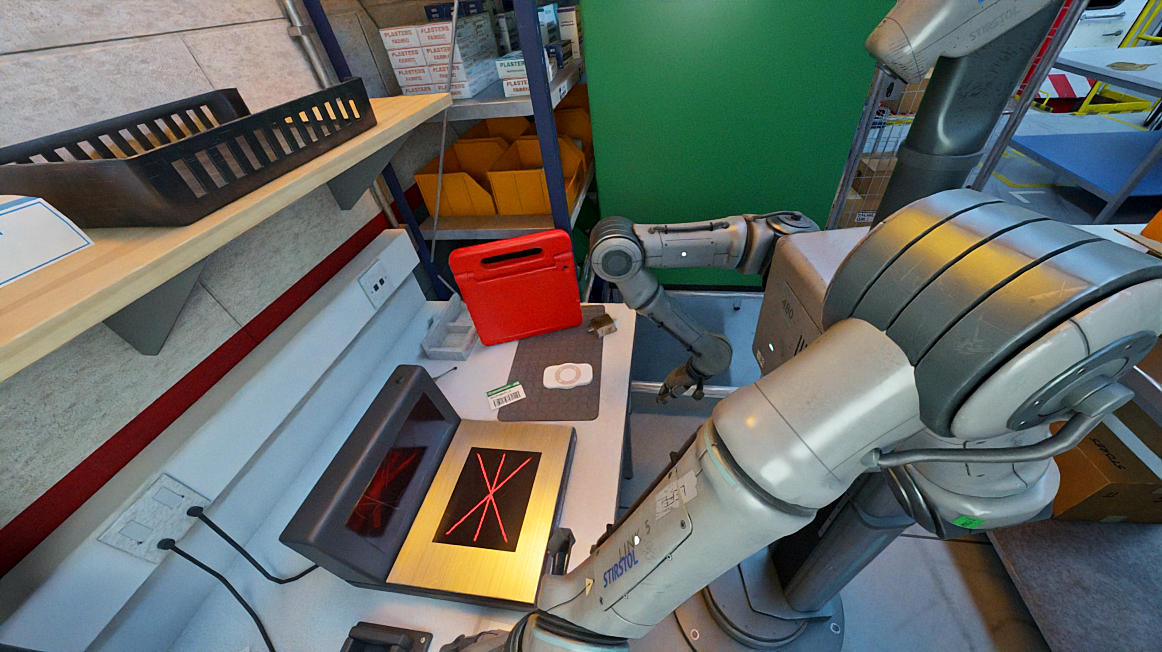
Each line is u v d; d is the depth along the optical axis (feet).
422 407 2.251
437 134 4.145
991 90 1.066
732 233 2.084
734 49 2.859
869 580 4.308
